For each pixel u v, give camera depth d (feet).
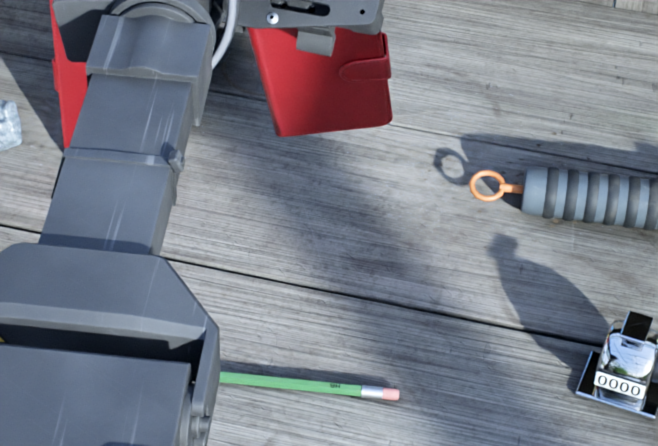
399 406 3.328
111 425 1.710
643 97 4.088
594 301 3.565
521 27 4.281
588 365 3.409
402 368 3.403
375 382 3.373
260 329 3.468
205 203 3.744
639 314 3.283
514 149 3.924
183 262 3.622
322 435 3.266
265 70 3.259
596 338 3.485
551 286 3.593
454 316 3.530
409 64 4.149
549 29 4.279
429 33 4.247
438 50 4.196
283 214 3.728
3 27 4.196
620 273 3.631
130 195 1.975
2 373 1.747
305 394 3.342
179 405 1.727
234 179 3.808
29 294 1.832
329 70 3.276
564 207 3.680
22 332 1.836
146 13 2.192
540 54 4.200
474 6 4.341
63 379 1.744
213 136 3.916
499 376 3.397
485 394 3.360
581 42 4.244
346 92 3.360
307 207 3.748
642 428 3.311
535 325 3.506
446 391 3.362
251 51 4.163
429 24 4.275
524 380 3.392
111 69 2.124
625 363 3.257
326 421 3.293
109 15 2.200
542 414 3.327
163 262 1.875
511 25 4.286
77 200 1.965
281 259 3.622
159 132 2.055
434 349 3.445
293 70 3.267
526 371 3.410
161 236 1.995
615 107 4.055
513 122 3.998
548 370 3.415
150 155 2.022
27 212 3.700
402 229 3.707
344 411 3.313
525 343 3.468
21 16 4.233
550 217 3.711
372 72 3.281
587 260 3.657
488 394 3.361
